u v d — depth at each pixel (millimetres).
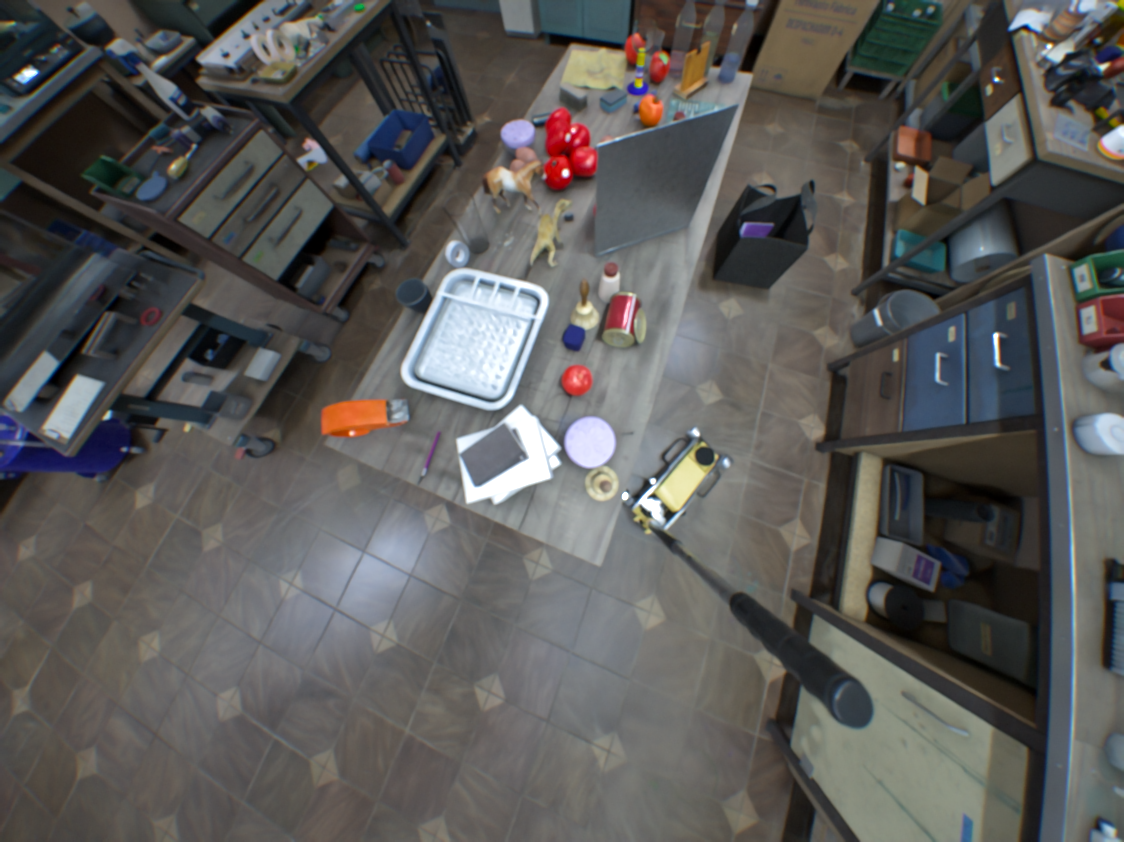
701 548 1266
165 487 1450
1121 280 644
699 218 841
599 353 732
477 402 633
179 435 1530
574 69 1071
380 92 1742
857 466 1144
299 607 1265
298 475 1441
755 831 982
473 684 1159
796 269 1651
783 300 1598
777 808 998
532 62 2334
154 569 1334
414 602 1255
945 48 1708
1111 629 480
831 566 1219
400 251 1819
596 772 1058
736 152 1937
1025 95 930
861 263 1645
